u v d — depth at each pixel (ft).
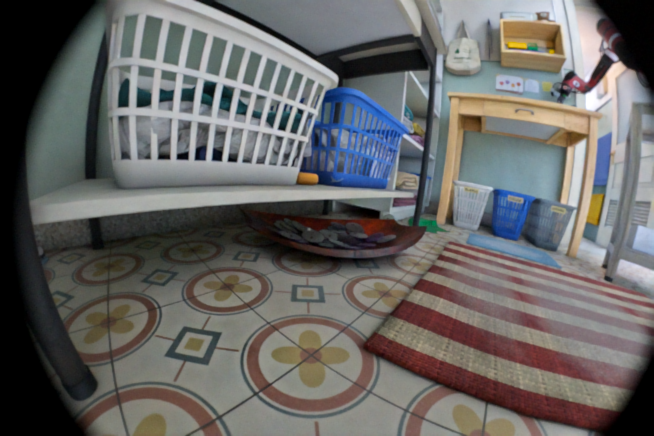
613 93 3.398
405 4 1.240
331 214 3.570
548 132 2.873
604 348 0.575
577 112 2.144
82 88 0.749
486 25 3.574
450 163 3.721
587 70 4.908
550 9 2.436
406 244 1.674
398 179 3.337
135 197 0.471
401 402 0.541
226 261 1.374
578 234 2.441
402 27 1.539
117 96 0.442
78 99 0.753
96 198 0.377
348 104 3.352
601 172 4.819
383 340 0.811
